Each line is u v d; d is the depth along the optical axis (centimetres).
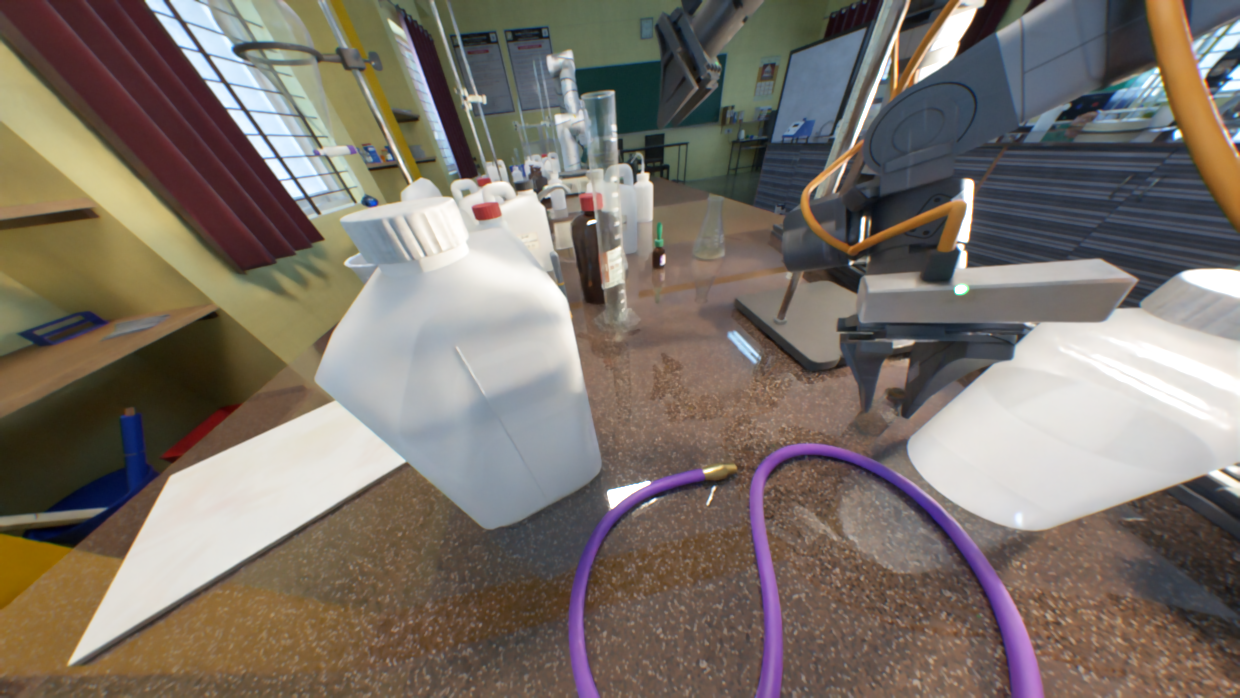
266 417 40.5
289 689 18.9
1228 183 9.7
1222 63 152.6
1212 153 9.9
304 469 32.0
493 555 23.9
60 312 115.2
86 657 20.9
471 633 20.2
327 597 22.7
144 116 102.9
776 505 24.8
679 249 78.9
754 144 696.2
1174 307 14.2
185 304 122.8
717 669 17.7
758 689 16.6
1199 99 10.2
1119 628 17.4
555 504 26.8
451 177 439.8
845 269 54.3
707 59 38.7
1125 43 13.3
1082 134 165.8
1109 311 12.8
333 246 193.1
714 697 16.9
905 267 21.5
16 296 106.7
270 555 25.7
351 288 201.8
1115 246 144.5
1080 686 15.9
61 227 100.1
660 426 32.6
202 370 143.1
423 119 377.0
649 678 17.7
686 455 29.4
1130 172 137.3
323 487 29.9
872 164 20.8
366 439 34.6
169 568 25.0
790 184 337.1
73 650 21.7
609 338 47.7
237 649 20.7
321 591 23.1
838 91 381.8
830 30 563.5
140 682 19.9
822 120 411.2
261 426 39.2
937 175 18.6
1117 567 19.6
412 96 358.1
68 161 93.5
